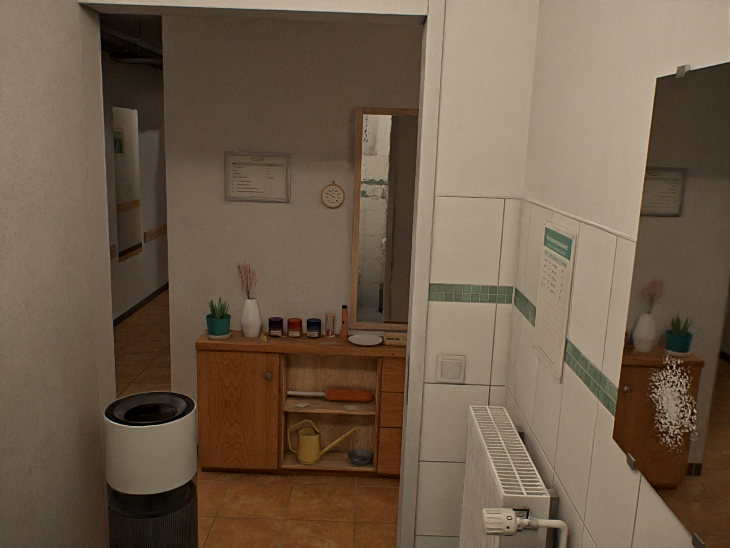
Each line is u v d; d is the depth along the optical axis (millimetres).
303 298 3295
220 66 3069
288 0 1690
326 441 3416
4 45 1306
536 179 1661
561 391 1385
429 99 1737
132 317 6056
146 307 6420
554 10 1553
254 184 3176
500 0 1696
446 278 1846
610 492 1098
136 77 6041
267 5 1693
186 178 3177
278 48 3050
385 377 3150
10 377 1369
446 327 1875
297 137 3132
